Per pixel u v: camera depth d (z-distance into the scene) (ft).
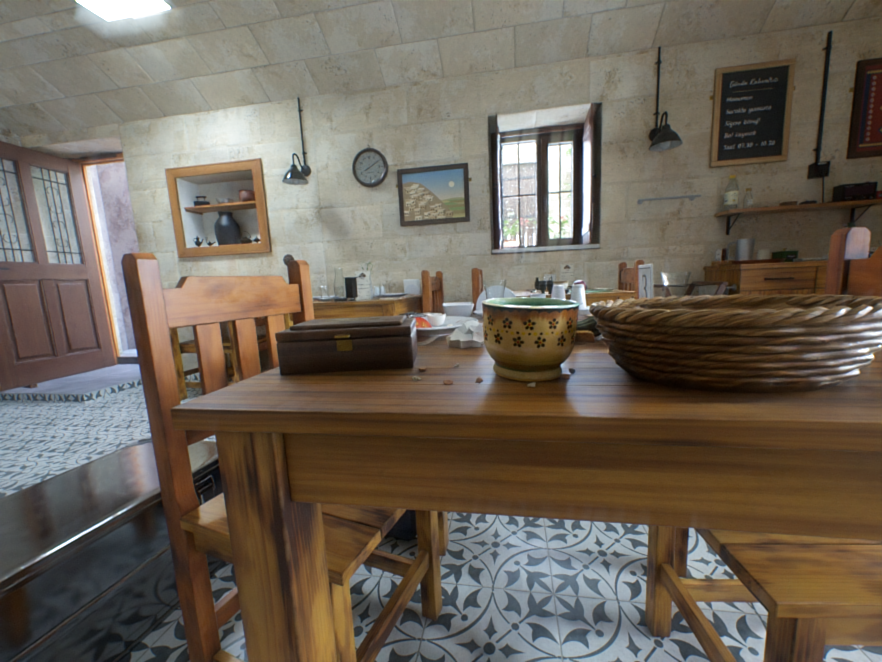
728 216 8.020
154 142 10.118
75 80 9.147
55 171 11.167
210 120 9.750
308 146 9.418
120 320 14.248
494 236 9.949
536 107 8.398
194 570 2.231
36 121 10.292
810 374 0.919
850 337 0.871
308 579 1.246
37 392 9.606
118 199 13.707
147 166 10.267
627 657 2.615
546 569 3.431
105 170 13.553
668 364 1.005
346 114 9.135
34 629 2.293
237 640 2.868
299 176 8.826
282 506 1.121
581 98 8.217
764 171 7.851
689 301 1.401
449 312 3.187
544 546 3.724
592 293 6.254
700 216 8.182
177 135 9.975
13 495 3.052
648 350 1.015
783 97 7.550
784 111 7.583
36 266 10.626
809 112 7.562
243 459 1.111
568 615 2.958
